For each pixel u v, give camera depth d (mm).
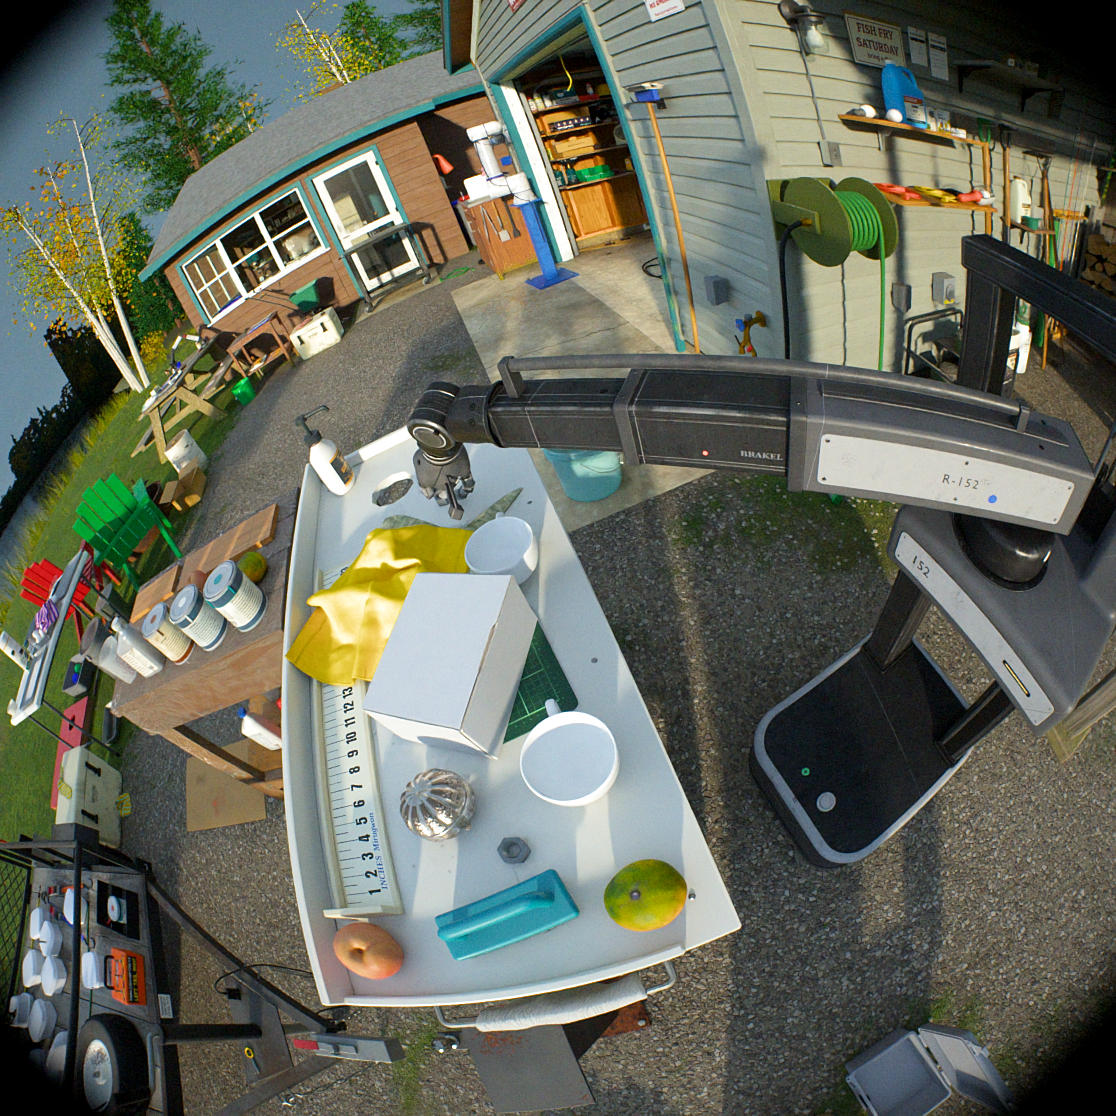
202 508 3356
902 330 1764
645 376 502
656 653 1591
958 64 676
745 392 443
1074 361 1753
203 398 4484
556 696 603
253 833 1470
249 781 1382
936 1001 518
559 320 3420
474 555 735
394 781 582
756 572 1670
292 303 5361
